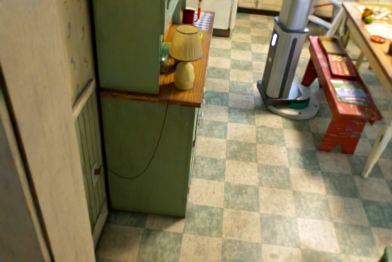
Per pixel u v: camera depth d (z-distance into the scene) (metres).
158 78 1.690
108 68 1.684
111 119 1.847
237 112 3.187
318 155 2.819
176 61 1.922
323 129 3.086
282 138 2.950
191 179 2.523
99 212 2.069
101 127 1.944
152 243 2.106
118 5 1.499
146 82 1.709
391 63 2.446
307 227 2.276
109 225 2.180
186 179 2.053
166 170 2.026
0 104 0.446
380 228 2.311
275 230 2.240
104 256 2.020
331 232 2.259
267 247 2.141
